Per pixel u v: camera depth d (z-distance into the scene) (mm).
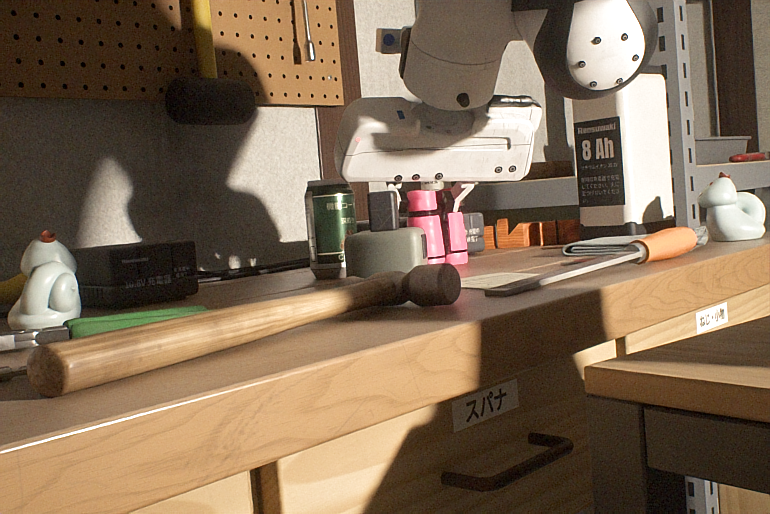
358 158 870
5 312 814
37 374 418
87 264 824
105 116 1060
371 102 869
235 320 504
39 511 343
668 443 456
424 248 804
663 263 807
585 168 1104
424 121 870
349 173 879
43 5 982
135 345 444
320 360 457
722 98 2392
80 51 1013
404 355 500
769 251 921
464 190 930
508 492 619
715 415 437
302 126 1291
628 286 695
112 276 793
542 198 1352
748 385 418
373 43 1407
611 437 483
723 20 2371
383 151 871
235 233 1197
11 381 472
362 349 480
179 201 1133
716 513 1244
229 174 1192
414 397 505
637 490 473
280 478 469
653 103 1086
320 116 1311
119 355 434
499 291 665
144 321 593
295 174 1279
